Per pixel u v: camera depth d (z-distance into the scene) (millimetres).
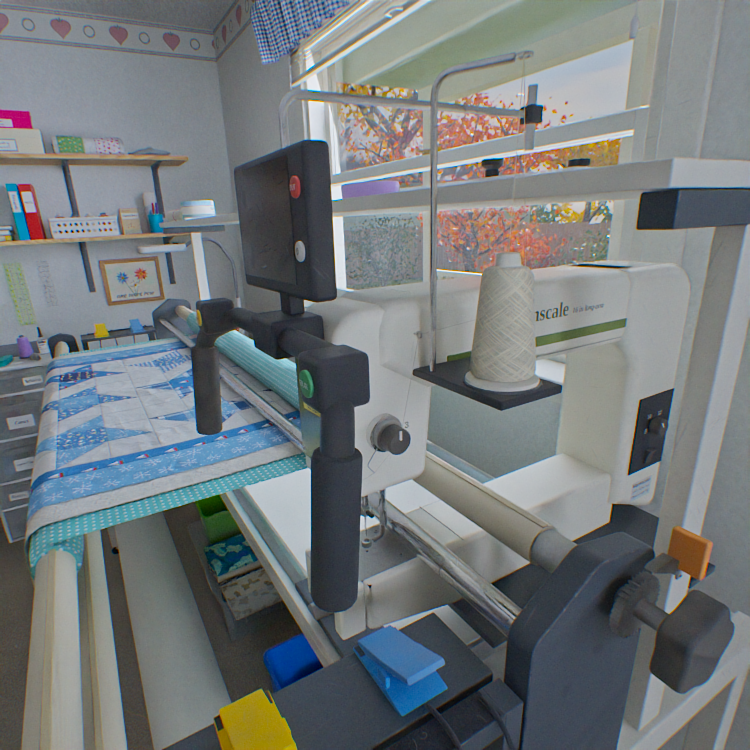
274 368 1055
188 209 1717
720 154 743
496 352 390
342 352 310
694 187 326
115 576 2073
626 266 639
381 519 578
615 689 485
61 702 424
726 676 649
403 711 389
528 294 380
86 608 682
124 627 1803
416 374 469
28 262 2443
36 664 462
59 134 2365
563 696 431
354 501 304
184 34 2506
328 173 347
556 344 568
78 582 743
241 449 852
